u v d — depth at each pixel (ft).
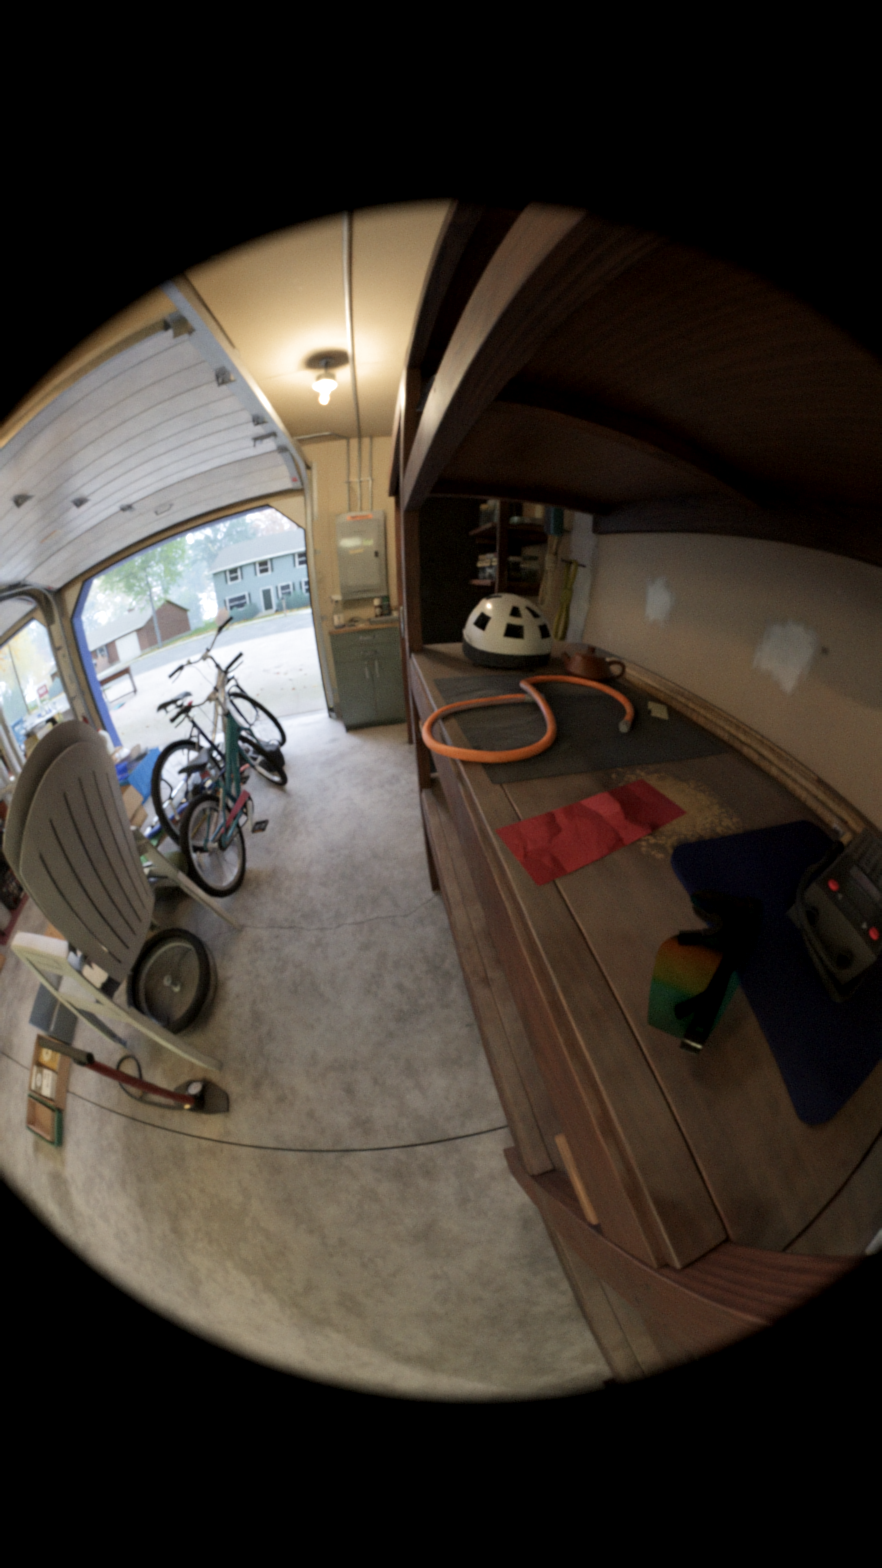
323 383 2.059
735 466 0.797
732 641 1.735
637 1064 0.445
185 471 2.944
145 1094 1.708
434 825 3.226
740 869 0.787
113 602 88.284
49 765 1.033
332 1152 1.942
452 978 3.760
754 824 0.974
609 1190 0.313
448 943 4.160
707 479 0.937
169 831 4.018
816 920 0.526
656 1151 0.303
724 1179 0.214
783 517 0.906
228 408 1.723
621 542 2.453
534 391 0.620
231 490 4.424
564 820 0.994
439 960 3.955
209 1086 2.146
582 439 1.039
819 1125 0.209
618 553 2.551
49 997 1.820
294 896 4.618
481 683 2.020
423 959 3.958
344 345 1.502
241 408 1.870
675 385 0.395
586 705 1.767
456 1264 1.009
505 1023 1.767
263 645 24.572
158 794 3.869
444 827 3.206
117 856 1.947
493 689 1.929
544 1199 0.766
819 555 0.877
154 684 18.851
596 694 1.934
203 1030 2.710
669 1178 0.253
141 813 5.661
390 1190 1.689
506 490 2.083
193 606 100.145
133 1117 1.367
